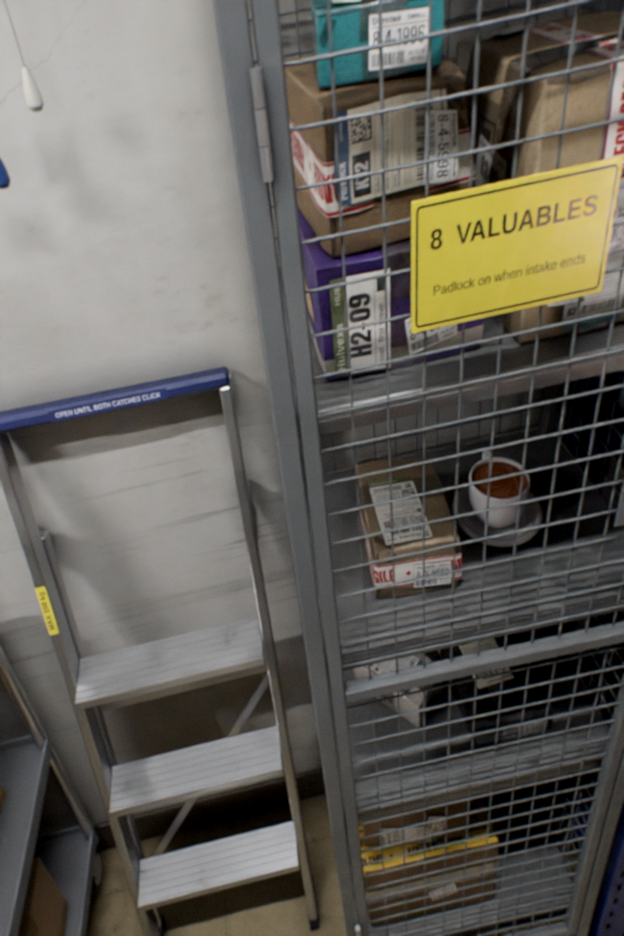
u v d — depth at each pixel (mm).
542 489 1103
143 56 853
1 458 1061
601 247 618
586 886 1332
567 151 625
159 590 1340
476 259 605
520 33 736
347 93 610
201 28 846
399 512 970
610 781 1132
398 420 1209
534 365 683
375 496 1001
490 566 997
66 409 1046
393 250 670
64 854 1633
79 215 941
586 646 929
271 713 1607
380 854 1352
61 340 1032
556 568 980
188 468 1194
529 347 733
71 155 899
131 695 1232
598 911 1435
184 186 941
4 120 867
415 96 608
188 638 1277
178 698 1524
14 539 1218
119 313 1023
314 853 1707
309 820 1767
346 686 914
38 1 809
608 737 1077
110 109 878
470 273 611
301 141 704
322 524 738
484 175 731
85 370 1064
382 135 542
